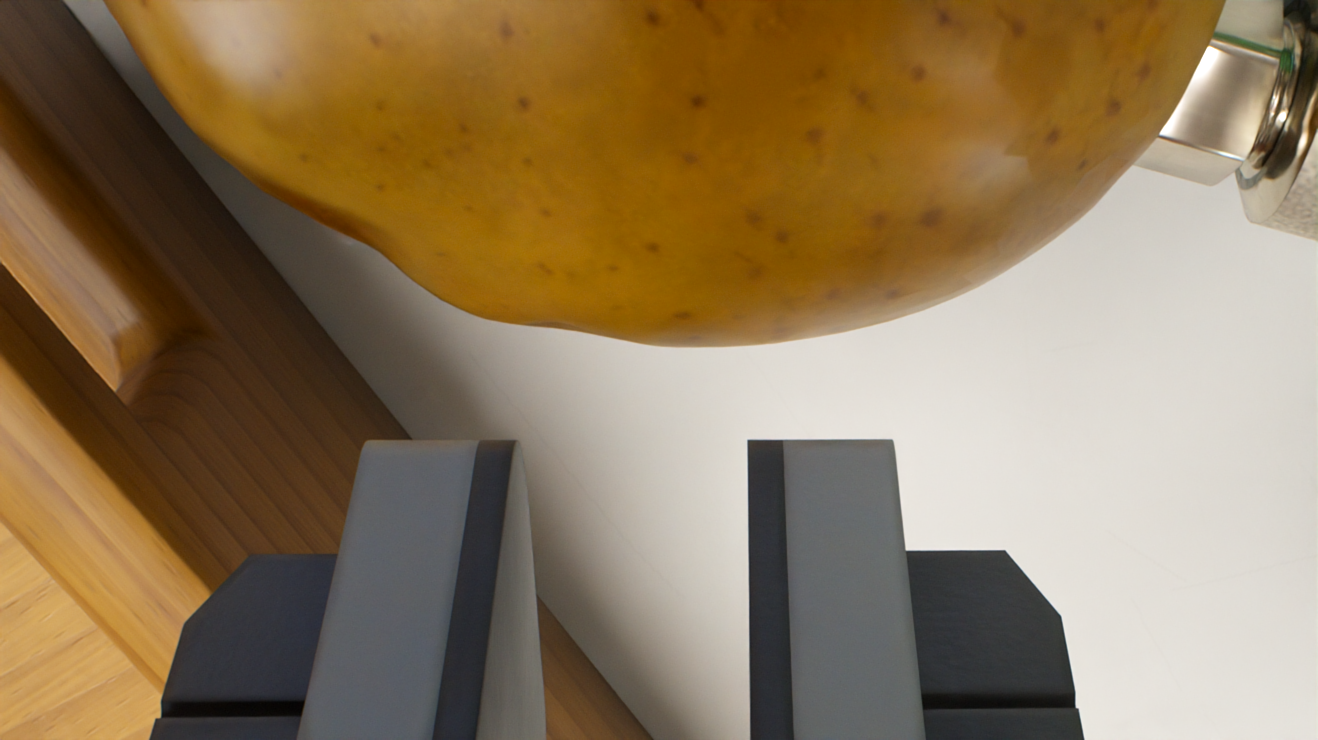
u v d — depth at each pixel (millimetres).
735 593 262
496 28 164
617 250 179
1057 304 247
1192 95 212
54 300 211
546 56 165
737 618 263
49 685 252
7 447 183
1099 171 189
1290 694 273
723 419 251
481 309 192
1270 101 215
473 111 169
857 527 98
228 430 208
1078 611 266
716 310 187
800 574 95
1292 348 252
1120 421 255
